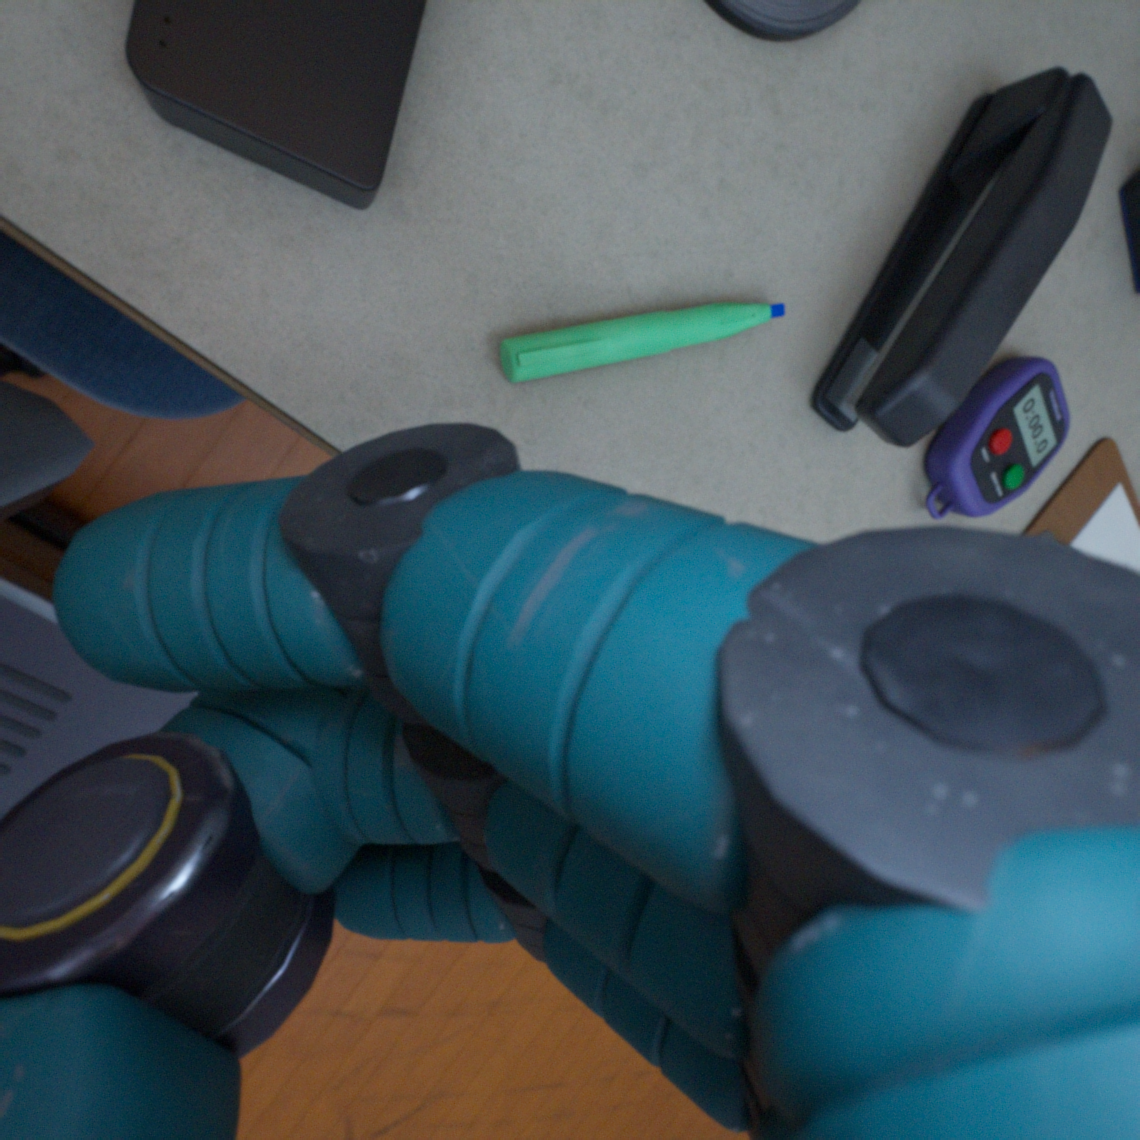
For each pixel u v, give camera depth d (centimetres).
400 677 5.9
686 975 6.4
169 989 7.5
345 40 15.4
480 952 125.3
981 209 23.2
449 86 18.6
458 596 5.3
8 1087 5.8
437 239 19.6
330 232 18.5
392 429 20.7
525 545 5.3
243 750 8.8
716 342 24.3
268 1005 8.6
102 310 39.2
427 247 19.6
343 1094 122.4
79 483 78.2
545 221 20.7
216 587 6.6
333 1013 116.0
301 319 18.8
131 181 16.5
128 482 80.1
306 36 15.1
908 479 30.4
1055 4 25.8
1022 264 22.4
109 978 6.9
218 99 14.9
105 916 6.9
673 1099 165.3
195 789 8.1
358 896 11.5
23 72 15.1
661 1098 163.1
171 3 14.0
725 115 21.9
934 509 30.1
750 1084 8.1
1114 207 30.4
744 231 23.5
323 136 15.8
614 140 20.8
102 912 7.0
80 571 7.0
